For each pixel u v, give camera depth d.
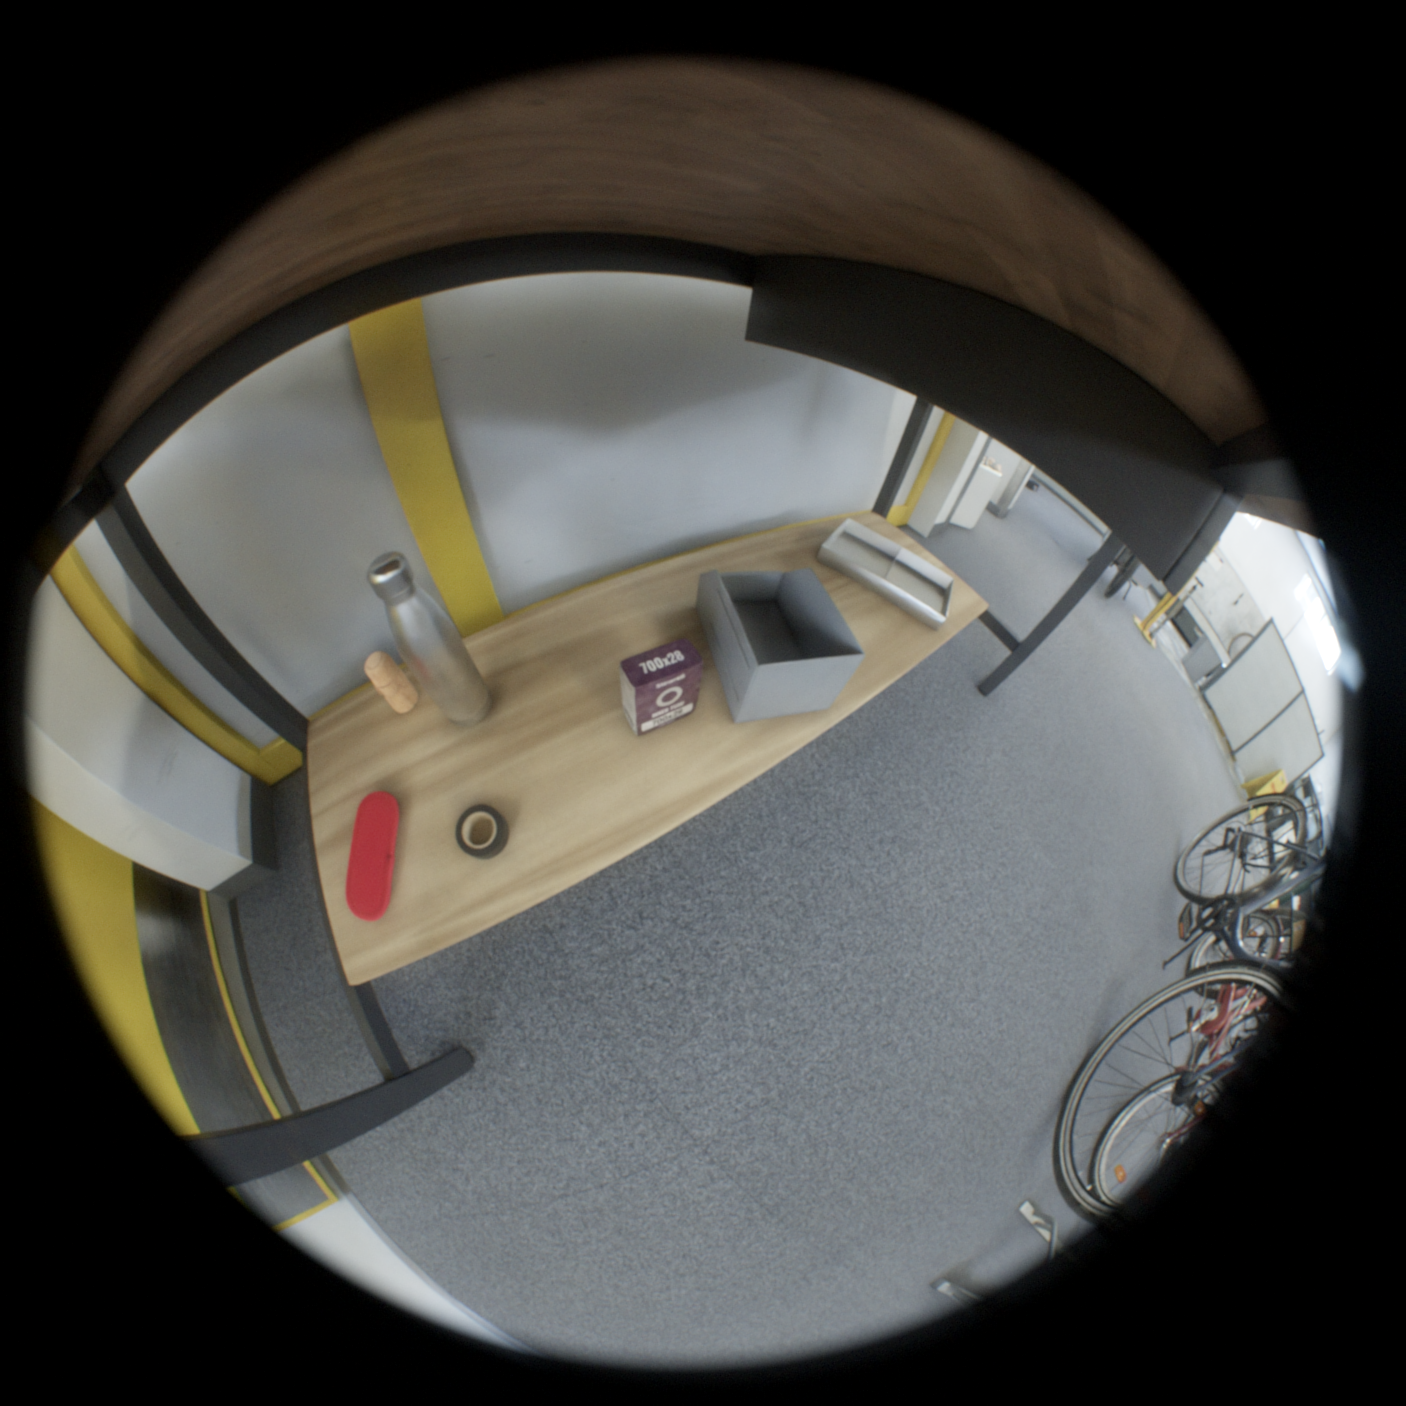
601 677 0.530
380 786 0.408
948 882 0.601
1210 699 1.230
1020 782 0.733
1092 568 0.470
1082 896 0.559
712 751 0.482
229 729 0.416
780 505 0.947
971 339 0.160
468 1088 0.352
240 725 0.441
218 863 0.329
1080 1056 0.317
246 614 0.348
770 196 0.083
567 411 0.483
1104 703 0.953
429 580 0.575
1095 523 3.021
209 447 0.143
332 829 0.364
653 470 0.669
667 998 0.486
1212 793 0.752
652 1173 0.304
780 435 0.742
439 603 0.623
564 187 0.071
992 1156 0.231
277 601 0.384
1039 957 0.493
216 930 0.333
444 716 0.475
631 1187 0.282
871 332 0.229
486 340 0.319
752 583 0.600
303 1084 0.236
